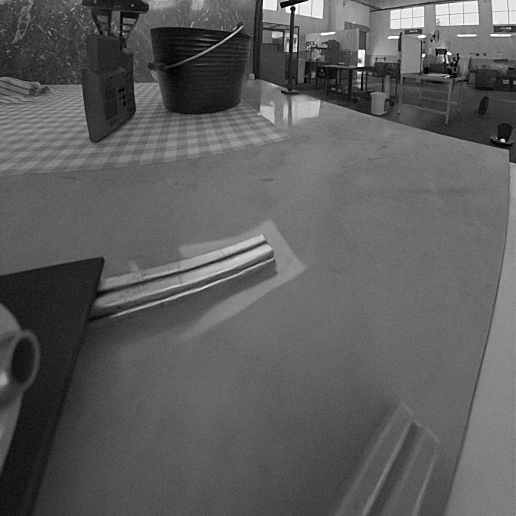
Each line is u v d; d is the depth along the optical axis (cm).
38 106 21.0
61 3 42.7
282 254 11.4
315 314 6.6
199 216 13.6
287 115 50.8
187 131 32.6
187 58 39.0
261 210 16.5
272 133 37.7
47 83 39.9
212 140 30.9
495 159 23.9
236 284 8.0
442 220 14.3
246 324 5.4
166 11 83.3
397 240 12.9
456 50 1047.7
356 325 5.8
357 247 12.5
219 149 28.1
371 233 14.0
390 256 11.2
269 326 5.5
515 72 571.6
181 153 24.3
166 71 38.6
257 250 10.0
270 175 23.2
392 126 44.1
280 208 17.2
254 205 17.0
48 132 15.0
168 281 5.6
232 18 110.0
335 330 5.6
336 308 7.1
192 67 39.9
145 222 10.5
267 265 9.9
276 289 8.2
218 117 43.5
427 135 37.5
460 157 26.7
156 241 9.1
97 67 20.2
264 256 9.8
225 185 19.5
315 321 6.1
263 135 36.2
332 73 535.9
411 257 10.8
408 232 13.6
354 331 5.5
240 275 8.5
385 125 44.9
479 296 5.9
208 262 8.1
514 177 18.3
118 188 12.8
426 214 15.7
